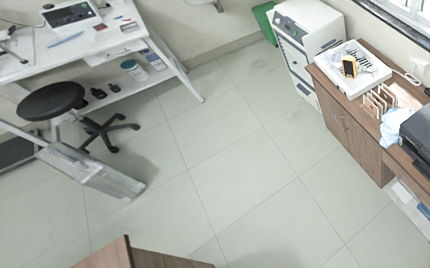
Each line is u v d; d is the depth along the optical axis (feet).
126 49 5.433
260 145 6.570
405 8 4.327
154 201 5.623
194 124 6.935
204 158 6.305
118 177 5.166
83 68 6.549
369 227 5.386
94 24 5.612
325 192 5.836
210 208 5.556
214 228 5.305
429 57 4.248
